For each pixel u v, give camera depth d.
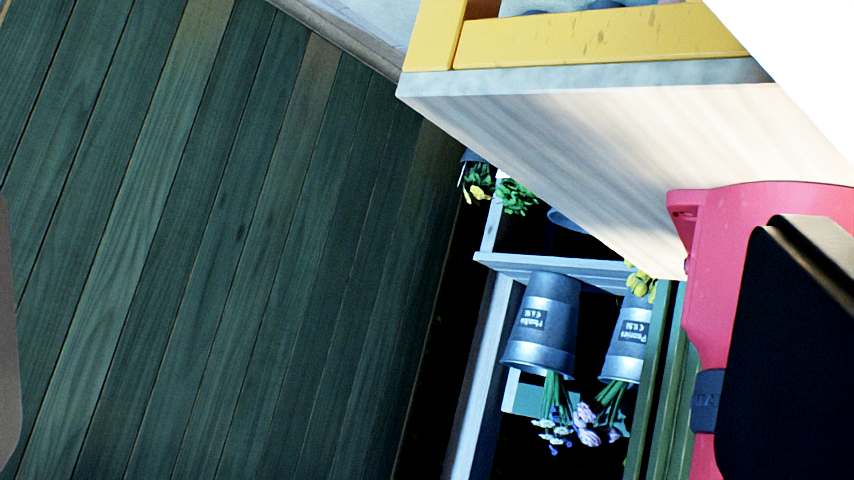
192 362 2.153
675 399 1.260
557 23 0.504
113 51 2.024
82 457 1.954
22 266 1.870
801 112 0.438
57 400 1.917
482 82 0.515
